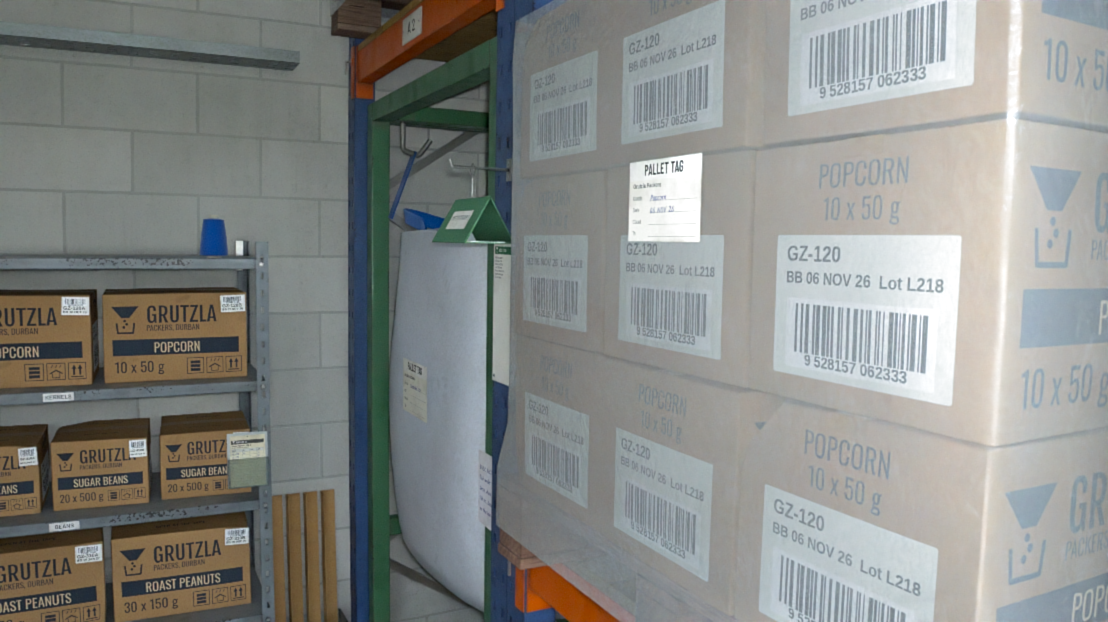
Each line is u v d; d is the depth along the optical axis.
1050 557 0.686
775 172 0.850
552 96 1.259
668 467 1.010
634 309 1.081
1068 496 0.692
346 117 2.937
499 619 1.754
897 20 0.709
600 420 1.178
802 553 0.810
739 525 0.906
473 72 1.891
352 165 2.772
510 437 1.422
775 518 0.854
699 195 0.941
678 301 0.996
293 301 2.905
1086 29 0.644
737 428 0.903
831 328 0.785
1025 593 0.674
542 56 1.282
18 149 2.480
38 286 2.536
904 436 0.710
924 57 0.673
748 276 0.892
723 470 0.924
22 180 2.492
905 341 0.698
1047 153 0.639
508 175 1.641
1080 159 0.661
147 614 2.439
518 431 1.392
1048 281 0.652
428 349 2.261
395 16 2.341
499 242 1.557
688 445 0.981
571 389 1.248
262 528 2.475
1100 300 0.690
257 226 2.828
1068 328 0.670
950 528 0.669
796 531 0.826
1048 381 0.663
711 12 0.924
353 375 2.820
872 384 0.744
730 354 0.918
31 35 2.328
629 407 1.098
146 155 2.649
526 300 1.369
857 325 0.756
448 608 3.277
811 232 0.793
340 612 3.047
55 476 2.298
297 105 2.856
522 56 1.395
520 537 1.397
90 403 2.631
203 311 2.444
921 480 0.693
